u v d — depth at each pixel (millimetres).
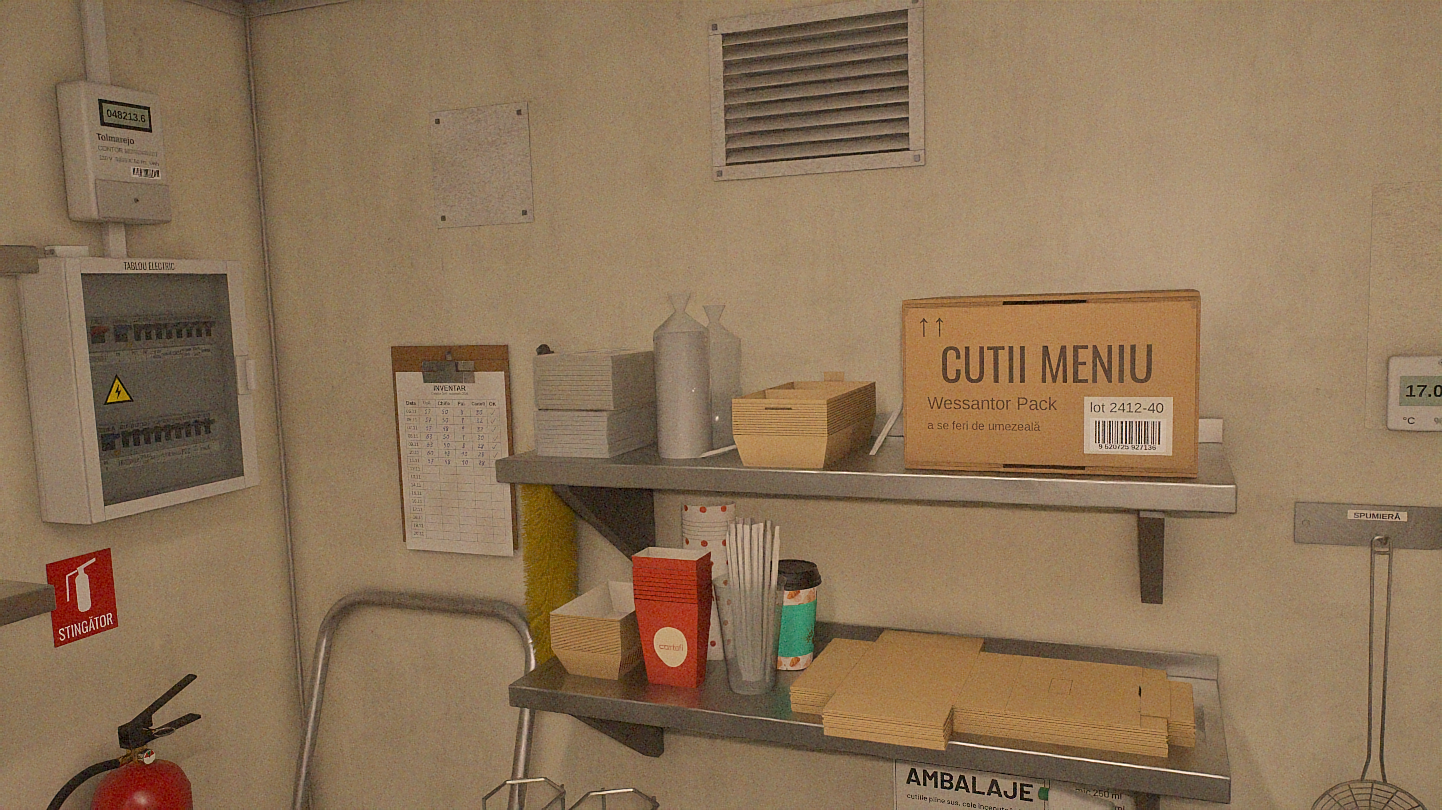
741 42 1492
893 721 1194
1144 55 1305
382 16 1716
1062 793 1350
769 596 1426
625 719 1358
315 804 1974
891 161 1432
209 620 1764
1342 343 1261
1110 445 1121
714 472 1270
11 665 1460
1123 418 1113
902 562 1495
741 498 1577
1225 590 1341
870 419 1405
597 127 1595
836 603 1540
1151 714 1177
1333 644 1302
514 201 1661
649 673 1408
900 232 1442
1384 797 1271
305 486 1893
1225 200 1290
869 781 1553
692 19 1518
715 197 1537
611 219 1604
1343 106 1232
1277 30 1248
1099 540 1392
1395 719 1286
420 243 1739
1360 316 1251
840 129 1465
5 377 1447
